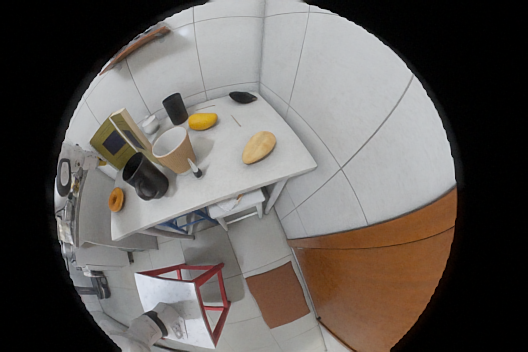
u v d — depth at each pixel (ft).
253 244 3.176
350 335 0.752
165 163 0.781
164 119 1.391
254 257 3.061
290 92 1.051
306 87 0.809
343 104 0.586
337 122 0.736
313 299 2.387
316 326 2.219
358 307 0.798
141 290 1.014
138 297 2.117
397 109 0.210
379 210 0.613
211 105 1.459
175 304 1.048
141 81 0.597
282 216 3.044
